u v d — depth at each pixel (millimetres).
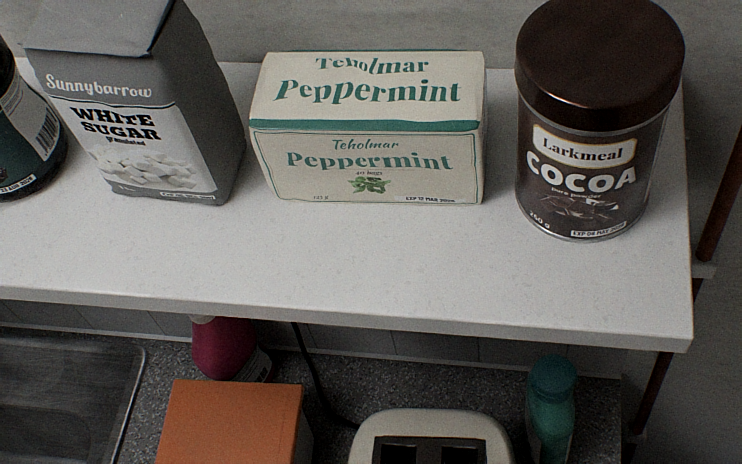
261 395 912
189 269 552
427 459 791
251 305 534
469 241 537
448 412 815
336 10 591
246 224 565
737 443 1167
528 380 866
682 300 498
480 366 1036
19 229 586
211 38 633
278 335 1054
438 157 509
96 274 559
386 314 518
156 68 466
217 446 888
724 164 670
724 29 555
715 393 1038
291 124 504
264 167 538
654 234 524
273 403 906
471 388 1025
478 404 1013
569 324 499
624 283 509
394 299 522
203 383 929
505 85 602
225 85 540
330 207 564
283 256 548
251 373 1005
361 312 521
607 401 996
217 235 563
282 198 567
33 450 1217
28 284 561
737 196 703
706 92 606
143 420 1055
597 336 500
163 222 575
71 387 1088
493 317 507
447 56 519
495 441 793
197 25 499
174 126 499
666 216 530
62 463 1219
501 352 1001
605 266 516
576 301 506
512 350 992
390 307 519
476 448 795
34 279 563
